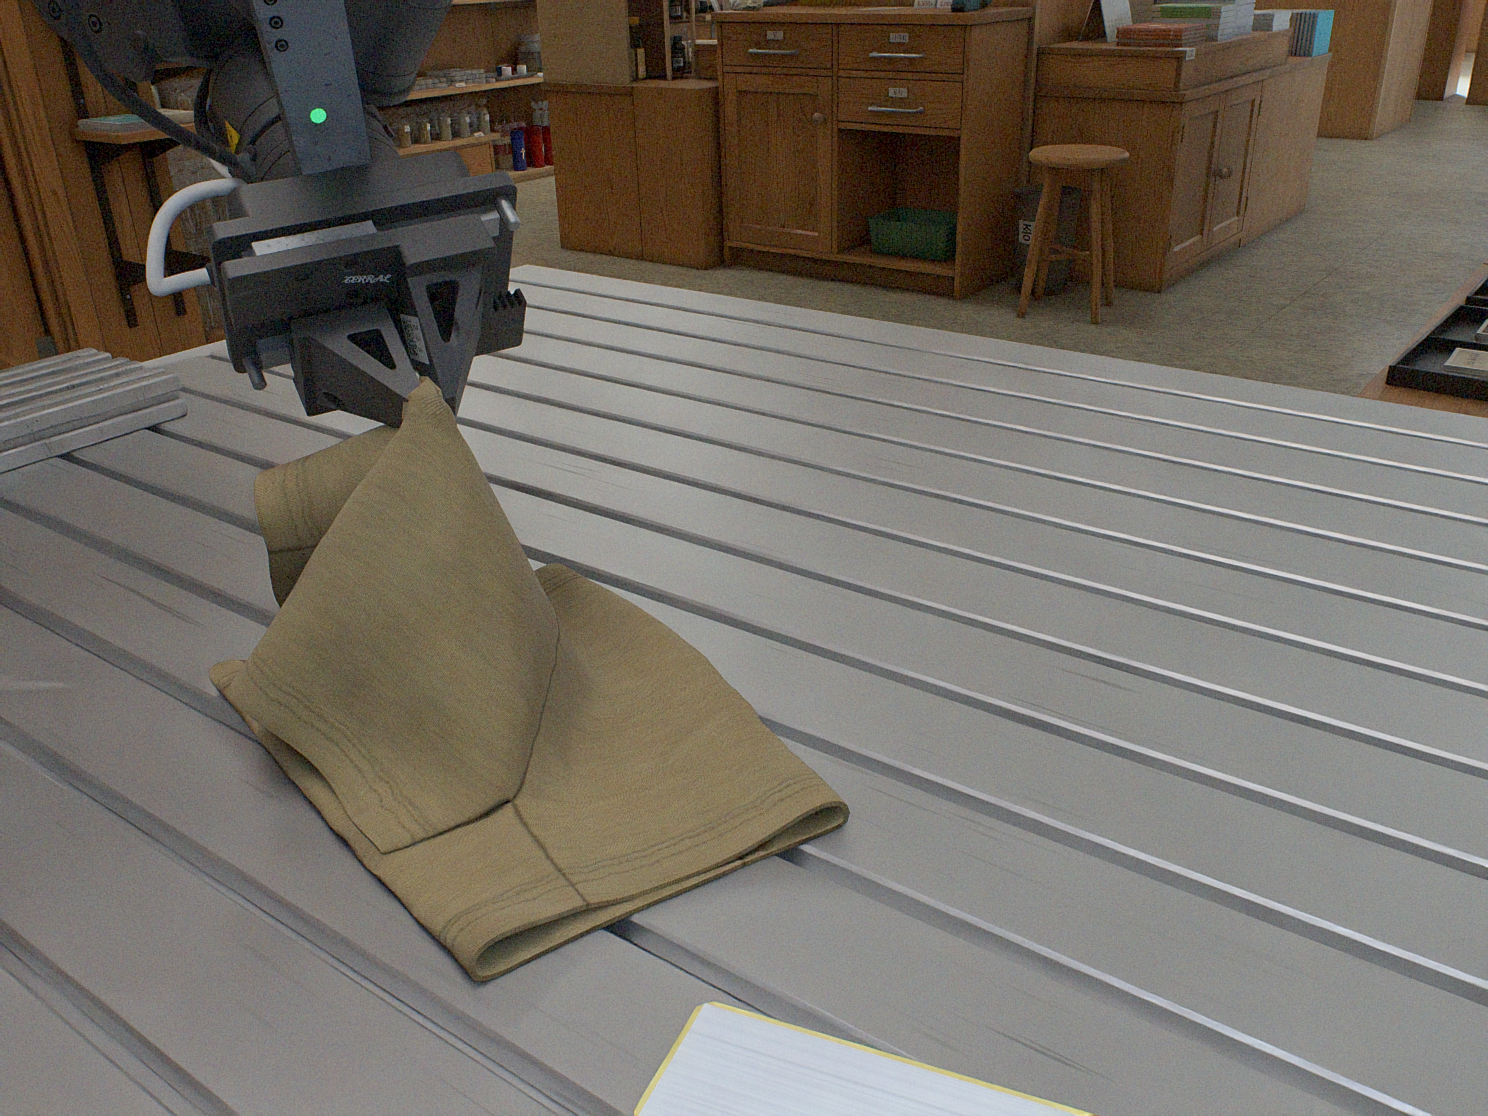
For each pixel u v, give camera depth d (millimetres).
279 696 446
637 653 537
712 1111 106
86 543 690
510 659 436
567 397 871
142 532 683
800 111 3926
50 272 2507
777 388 876
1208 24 3797
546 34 4311
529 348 981
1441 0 7826
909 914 412
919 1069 109
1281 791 451
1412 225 4645
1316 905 398
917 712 504
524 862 414
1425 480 702
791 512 696
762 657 546
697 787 453
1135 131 3710
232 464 772
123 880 423
